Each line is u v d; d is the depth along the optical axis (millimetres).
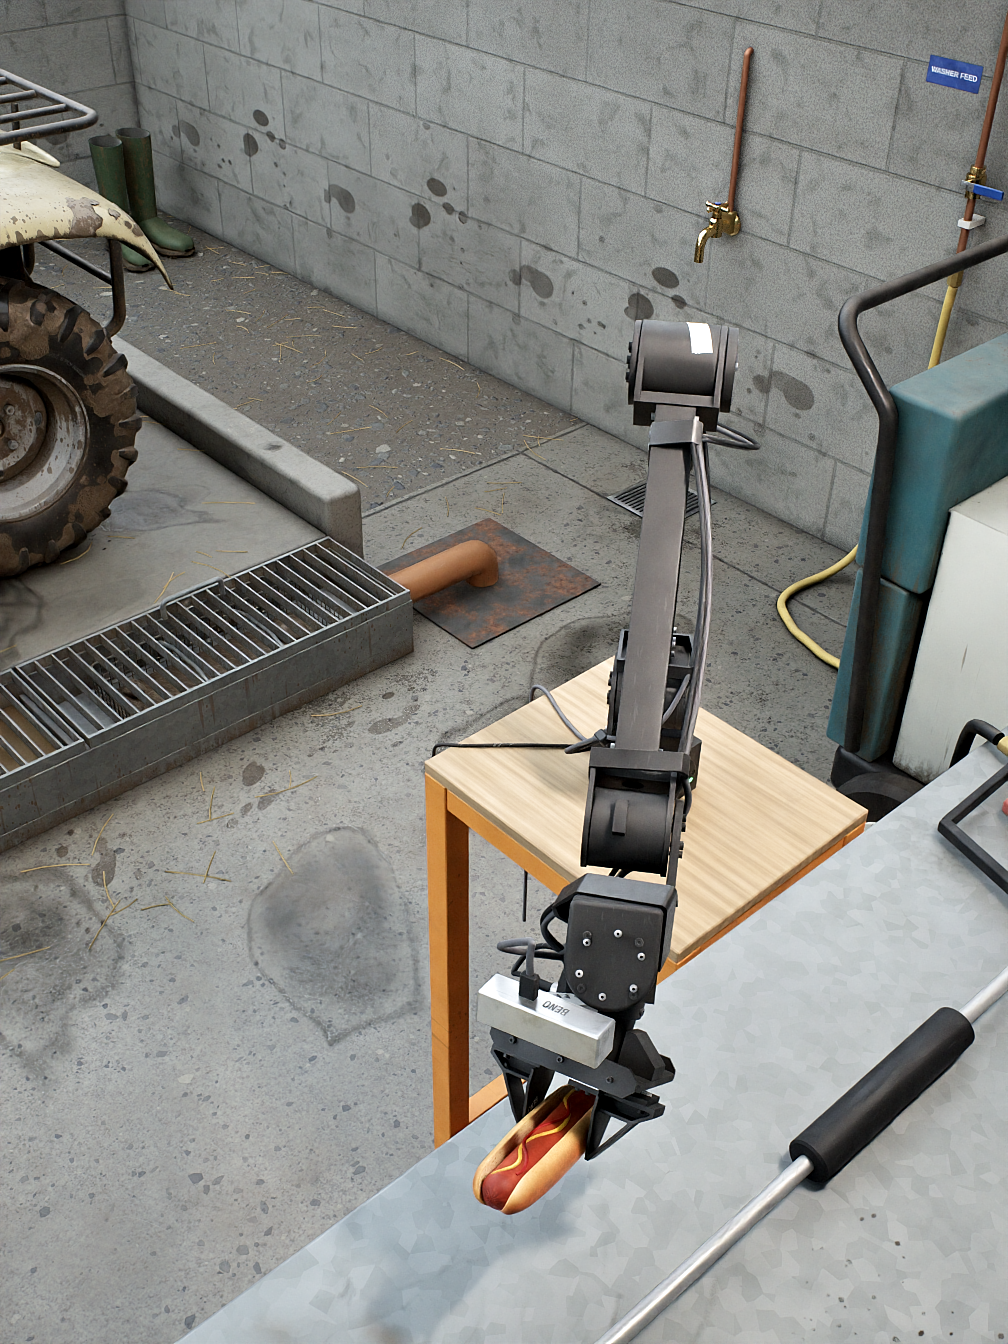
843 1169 1107
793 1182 1071
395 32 3960
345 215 4482
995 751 1520
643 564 1076
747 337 3436
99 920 2463
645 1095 984
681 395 1128
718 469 3687
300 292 4739
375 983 2359
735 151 3220
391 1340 992
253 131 4684
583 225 3705
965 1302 1021
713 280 3446
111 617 2920
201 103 4854
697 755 1524
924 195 2927
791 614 3252
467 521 3562
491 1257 1043
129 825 2656
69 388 2887
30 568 3064
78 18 4894
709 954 1283
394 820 2678
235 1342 989
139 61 5051
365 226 4425
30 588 3002
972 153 2811
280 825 2662
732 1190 1091
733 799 1541
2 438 2931
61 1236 1985
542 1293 1021
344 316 4584
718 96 3219
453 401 4103
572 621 3216
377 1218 1067
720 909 1410
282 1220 2010
